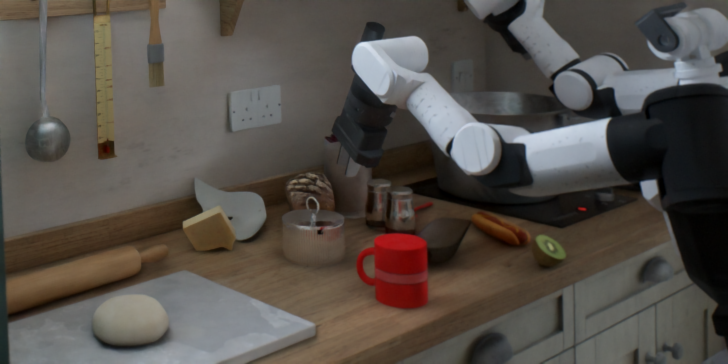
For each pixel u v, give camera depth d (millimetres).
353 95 1559
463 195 1915
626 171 1157
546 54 1730
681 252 1270
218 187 1877
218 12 1869
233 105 1883
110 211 1720
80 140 1678
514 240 1602
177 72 1809
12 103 1594
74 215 1673
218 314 1315
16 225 1602
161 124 1788
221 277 1516
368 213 1752
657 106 1133
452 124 1378
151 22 1696
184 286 1433
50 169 1641
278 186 1951
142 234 1740
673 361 1855
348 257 1593
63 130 1561
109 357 1186
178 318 1306
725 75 1413
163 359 1174
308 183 1739
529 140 1271
